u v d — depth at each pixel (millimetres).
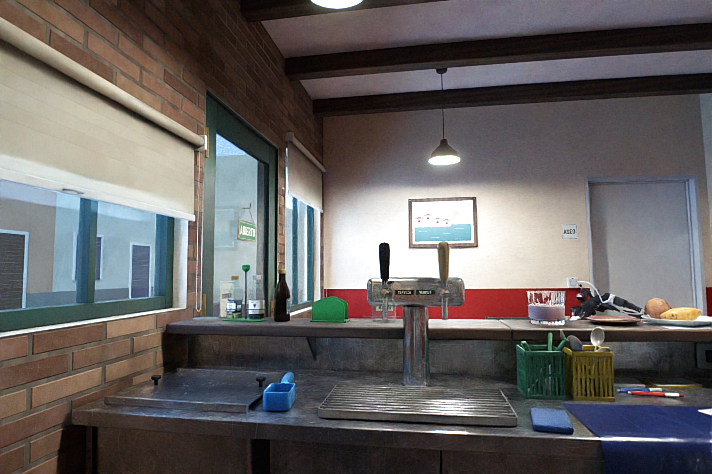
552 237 3750
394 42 2829
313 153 3777
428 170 3980
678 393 1200
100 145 1236
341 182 4114
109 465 1119
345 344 1567
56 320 1162
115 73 1329
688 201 3655
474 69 3216
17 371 979
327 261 4079
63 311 1186
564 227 3735
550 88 3427
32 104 1014
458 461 963
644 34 2620
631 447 869
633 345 1403
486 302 3804
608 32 2658
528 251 3775
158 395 1212
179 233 1737
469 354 1491
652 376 1386
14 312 1038
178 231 1738
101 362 1248
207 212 1919
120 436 1120
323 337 1435
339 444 1011
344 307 1590
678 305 3632
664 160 3638
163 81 1584
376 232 4020
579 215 3725
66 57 1071
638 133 3690
